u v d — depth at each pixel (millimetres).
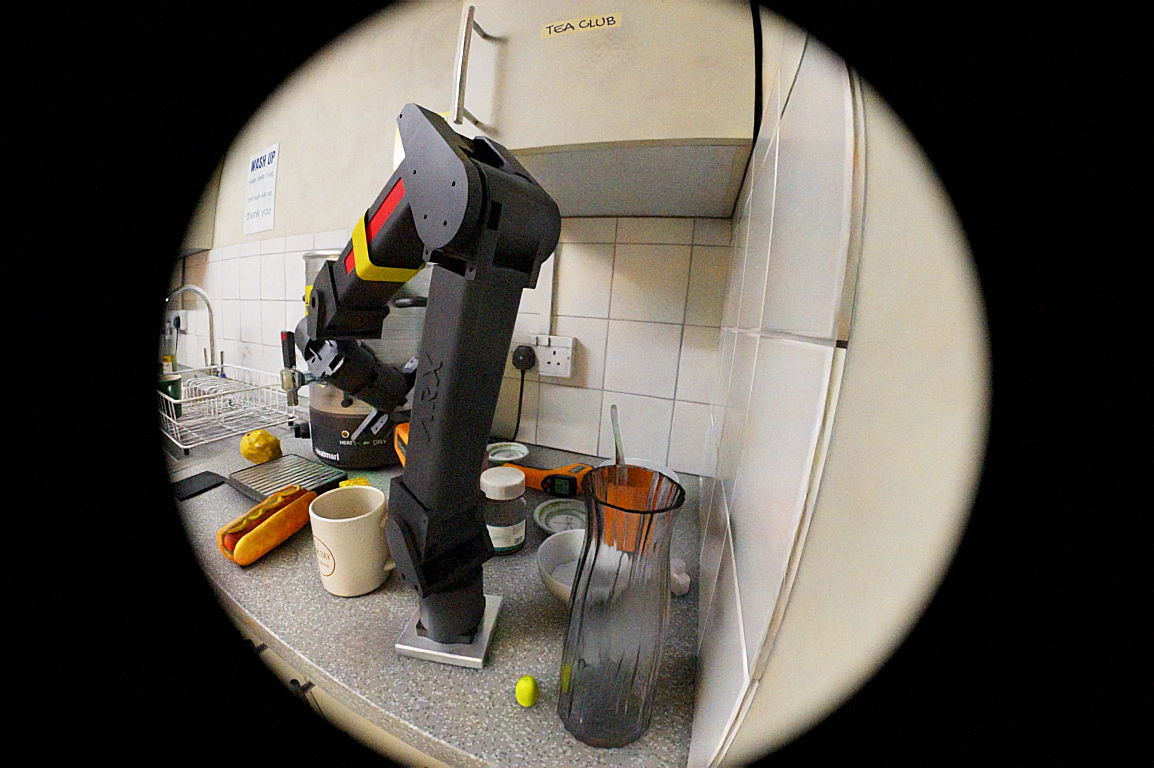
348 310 352
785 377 176
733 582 225
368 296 350
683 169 470
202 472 549
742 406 302
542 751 229
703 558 426
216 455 622
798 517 133
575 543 439
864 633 77
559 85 418
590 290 764
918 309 77
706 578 366
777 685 125
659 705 272
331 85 919
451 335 241
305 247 1018
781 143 225
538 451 824
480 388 270
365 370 420
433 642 306
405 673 282
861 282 112
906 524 71
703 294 695
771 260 241
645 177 513
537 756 225
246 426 814
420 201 221
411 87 835
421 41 808
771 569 150
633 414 775
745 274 380
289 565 387
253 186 1083
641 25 376
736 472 287
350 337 397
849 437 110
